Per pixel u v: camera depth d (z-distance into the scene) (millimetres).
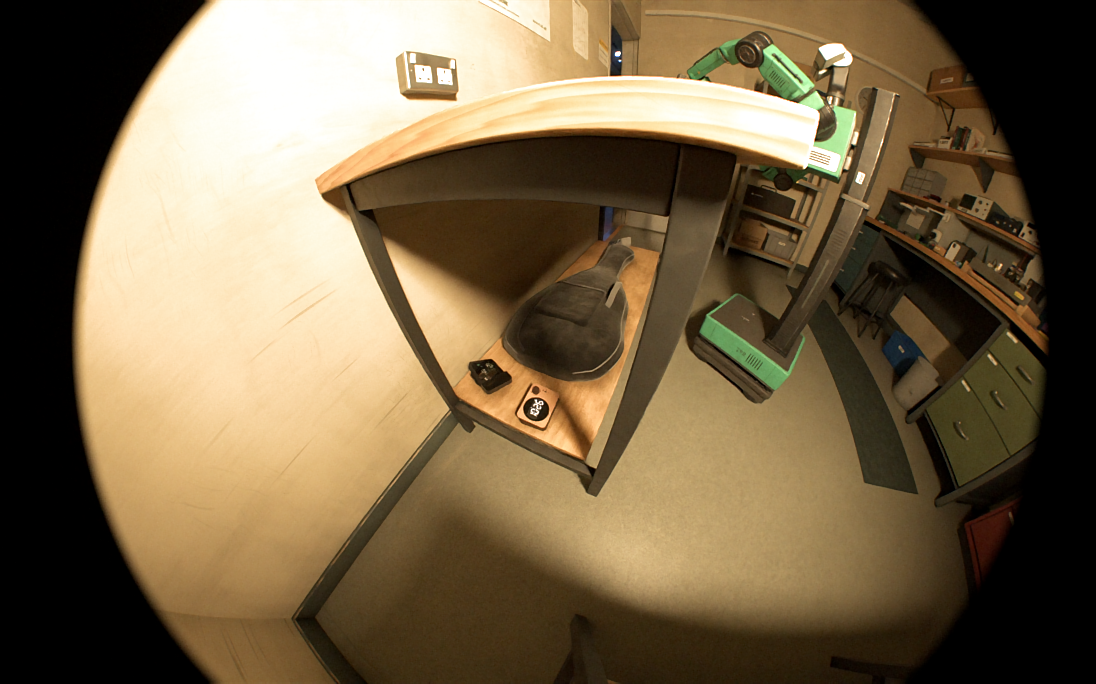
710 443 765
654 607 406
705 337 984
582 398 702
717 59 376
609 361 713
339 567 382
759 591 369
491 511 626
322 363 363
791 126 57
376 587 398
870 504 417
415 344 507
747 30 827
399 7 172
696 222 132
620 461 747
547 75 638
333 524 394
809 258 1864
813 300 587
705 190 117
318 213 279
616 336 767
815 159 389
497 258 820
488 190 187
